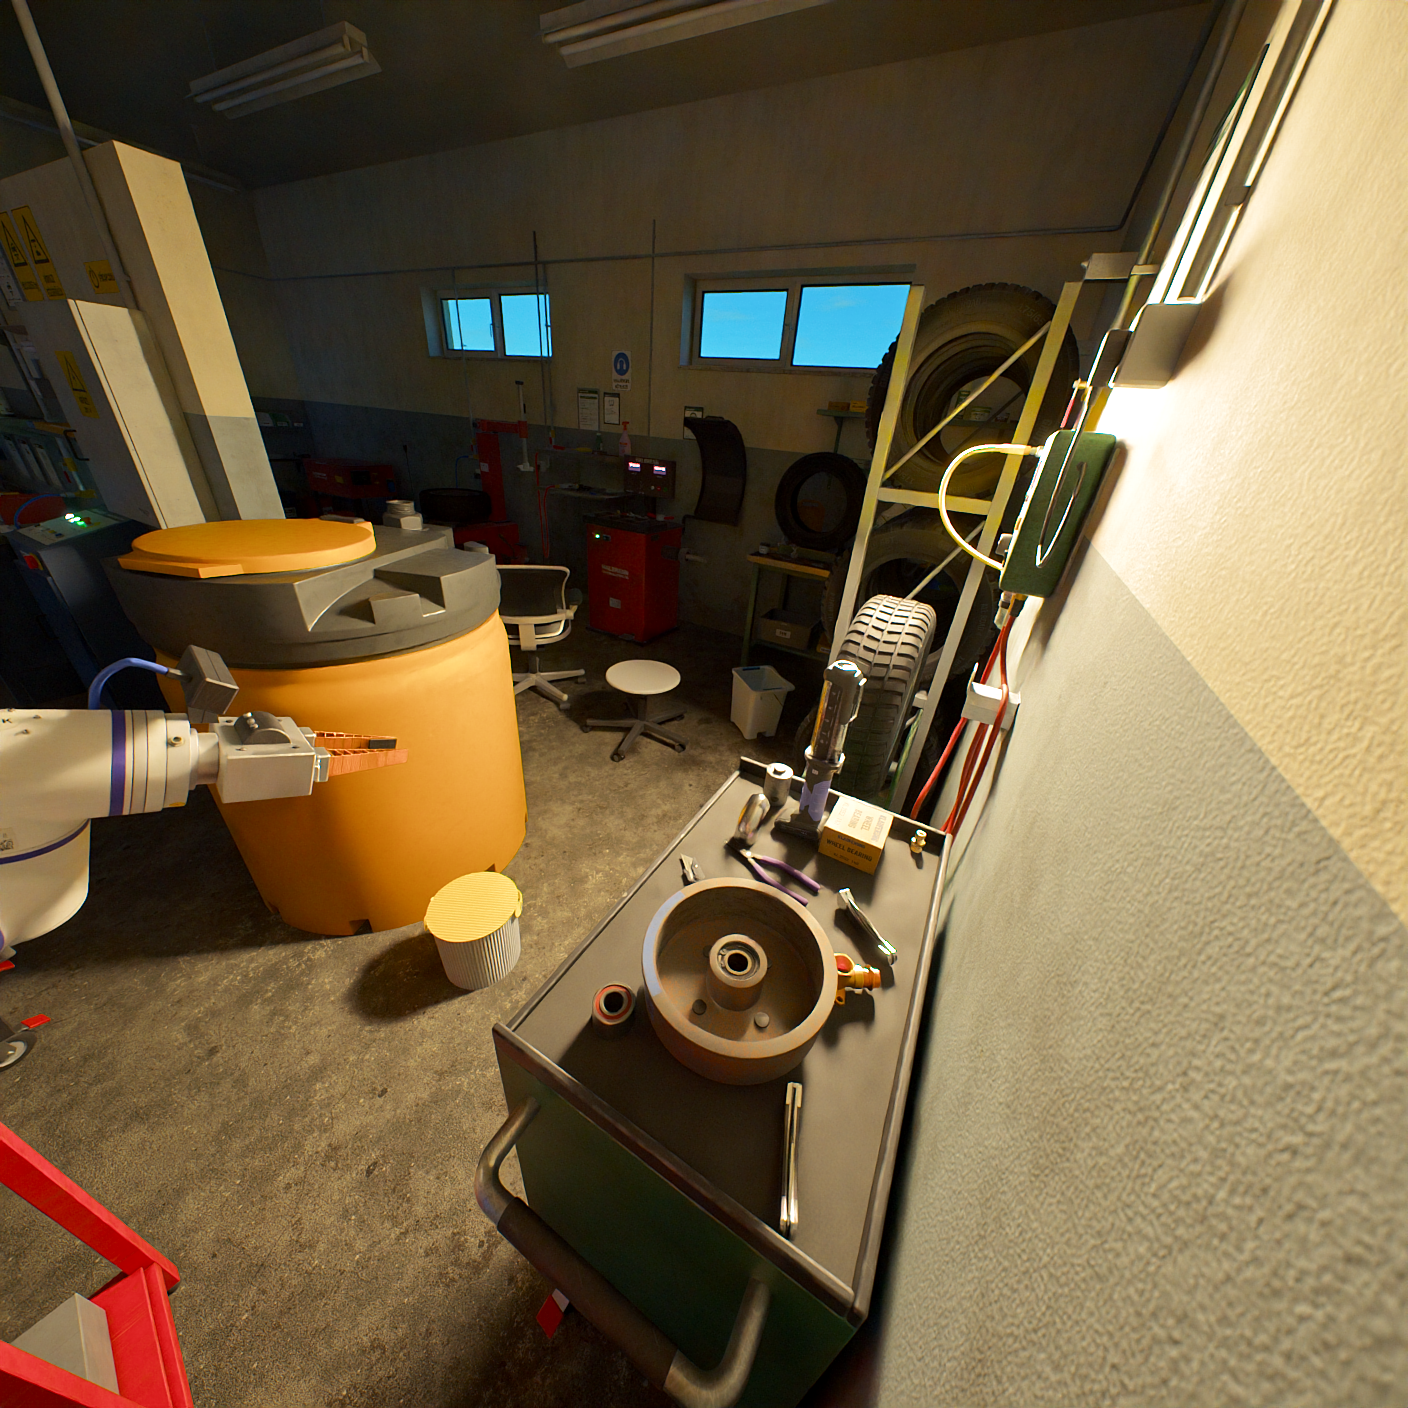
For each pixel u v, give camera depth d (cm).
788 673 391.3
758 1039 59.4
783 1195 48.6
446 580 142.4
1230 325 46.4
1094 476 82.7
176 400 185.7
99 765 44.4
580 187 371.4
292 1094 133.0
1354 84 36.9
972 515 210.3
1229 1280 15.7
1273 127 54.3
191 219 164.2
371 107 357.7
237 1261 107.1
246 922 174.3
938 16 238.2
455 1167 123.0
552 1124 61.3
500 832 194.8
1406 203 25.5
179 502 194.4
